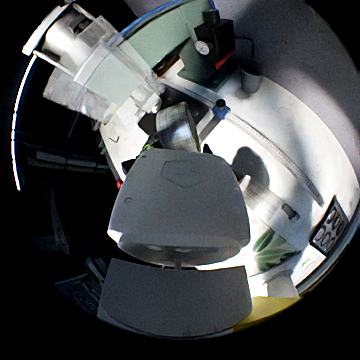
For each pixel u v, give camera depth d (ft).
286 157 0.674
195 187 0.235
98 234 2.629
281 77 0.740
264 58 0.714
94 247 5.608
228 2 0.325
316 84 0.403
